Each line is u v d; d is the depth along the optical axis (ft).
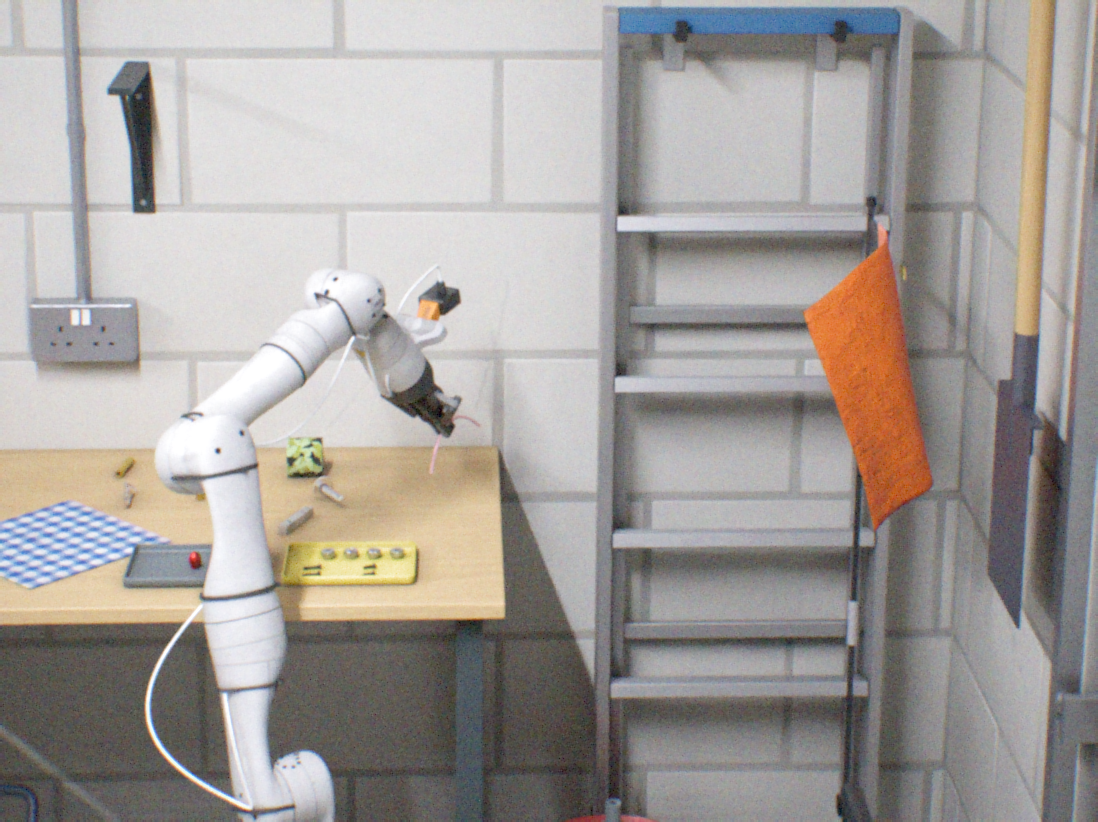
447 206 11.767
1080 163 9.915
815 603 12.430
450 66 11.577
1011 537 10.192
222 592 9.550
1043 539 10.556
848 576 12.276
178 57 11.508
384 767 12.565
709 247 11.883
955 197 11.871
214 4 11.441
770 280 11.944
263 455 11.936
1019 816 11.062
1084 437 9.624
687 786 12.680
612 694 12.105
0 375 11.891
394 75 11.576
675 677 12.298
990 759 11.639
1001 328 11.367
